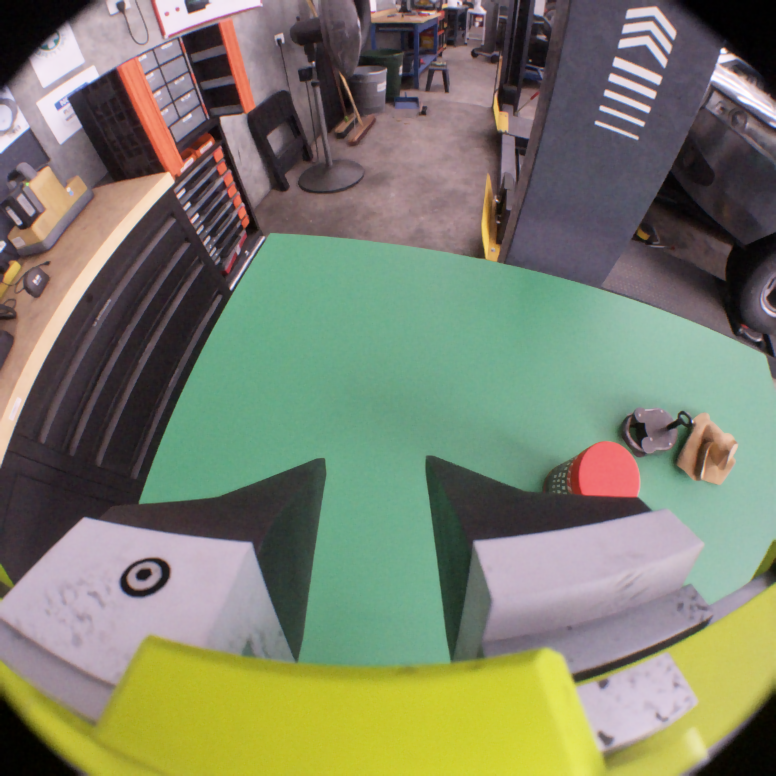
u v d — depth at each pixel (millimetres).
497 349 456
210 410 436
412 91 2966
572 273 643
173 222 797
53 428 555
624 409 410
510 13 1653
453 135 2382
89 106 469
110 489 758
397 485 387
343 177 2053
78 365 609
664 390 418
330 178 2047
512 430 408
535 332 466
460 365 448
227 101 890
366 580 343
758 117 491
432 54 3402
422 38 3826
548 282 506
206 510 58
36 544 492
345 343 469
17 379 438
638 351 447
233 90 843
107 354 696
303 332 481
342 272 526
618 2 167
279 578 55
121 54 634
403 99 2760
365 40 1825
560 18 249
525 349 455
